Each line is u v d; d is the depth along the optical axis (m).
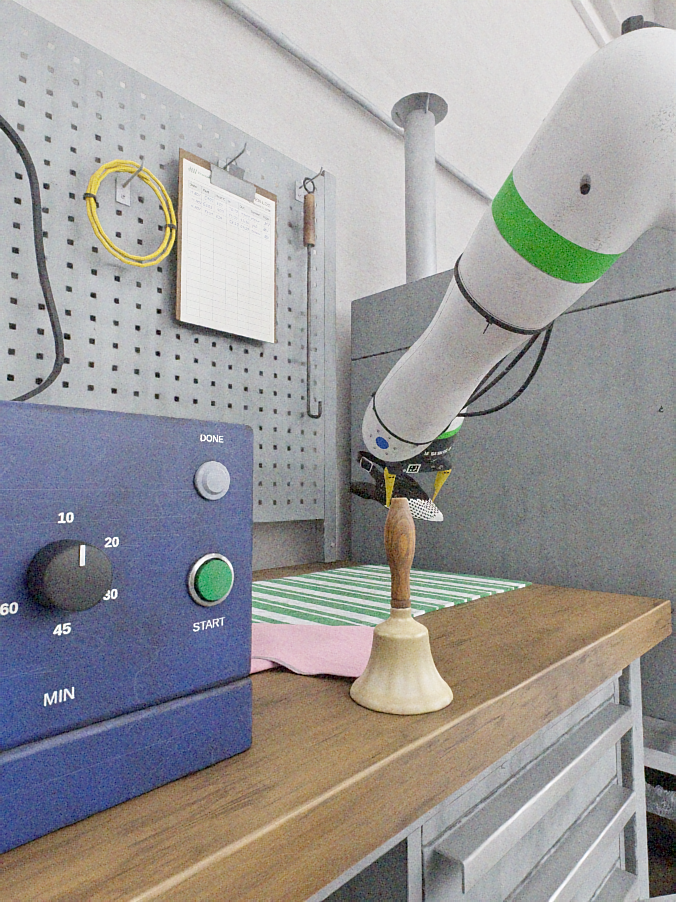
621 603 0.798
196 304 0.994
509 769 0.549
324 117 1.428
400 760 0.349
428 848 0.447
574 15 2.825
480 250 0.511
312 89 1.400
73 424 0.283
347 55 1.507
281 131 1.316
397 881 0.432
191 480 0.330
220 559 0.342
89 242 0.892
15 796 0.256
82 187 0.888
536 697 0.490
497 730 0.438
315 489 1.228
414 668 0.425
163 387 0.973
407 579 0.448
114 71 0.937
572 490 0.982
